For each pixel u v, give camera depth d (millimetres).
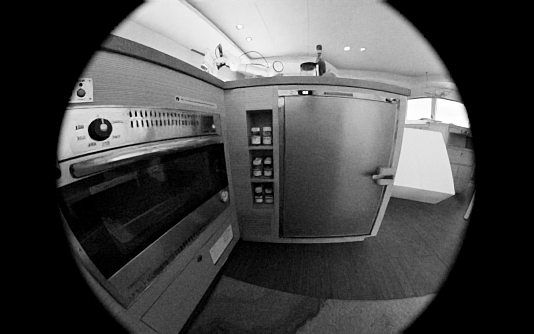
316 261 680
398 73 1890
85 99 124
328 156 578
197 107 410
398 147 531
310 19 1049
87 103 130
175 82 310
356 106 496
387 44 1186
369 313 364
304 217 691
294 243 826
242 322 399
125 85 190
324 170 601
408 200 1151
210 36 1135
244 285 562
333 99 500
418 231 725
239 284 566
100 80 140
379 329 290
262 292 528
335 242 798
